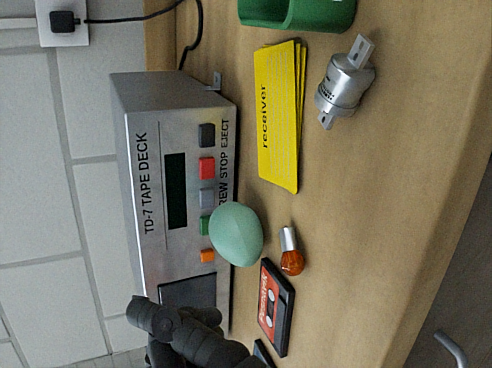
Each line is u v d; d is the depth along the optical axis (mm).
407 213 201
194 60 554
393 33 190
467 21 149
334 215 269
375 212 227
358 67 199
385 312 228
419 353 304
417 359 309
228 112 394
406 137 194
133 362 4483
